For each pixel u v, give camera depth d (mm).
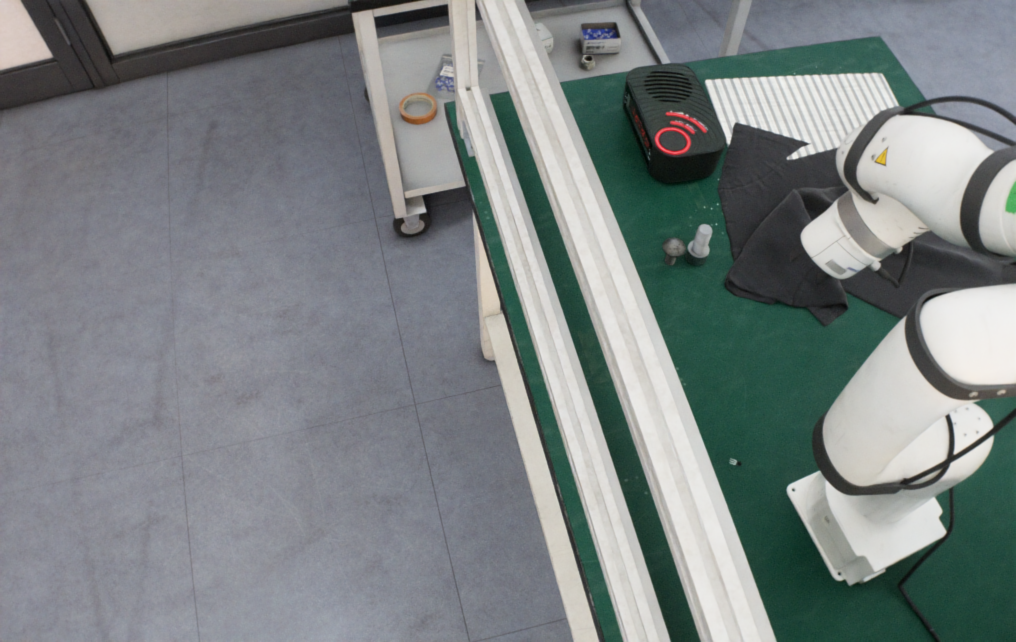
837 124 1233
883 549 832
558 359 923
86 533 1719
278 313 1998
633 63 2145
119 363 1930
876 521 835
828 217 784
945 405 532
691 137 1128
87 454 1812
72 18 2168
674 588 890
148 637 1610
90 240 2116
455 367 1923
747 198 1155
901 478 682
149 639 1608
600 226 635
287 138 2284
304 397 1886
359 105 2344
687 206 1153
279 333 1970
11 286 2045
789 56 1312
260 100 2362
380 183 2197
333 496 1768
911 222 722
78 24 2191
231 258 2080
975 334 502
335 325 1980
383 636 1620
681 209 1150
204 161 2247
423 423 1853
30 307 2012
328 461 1808
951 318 512
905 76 1294
